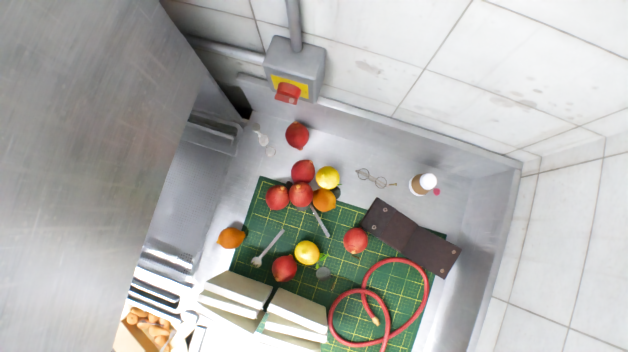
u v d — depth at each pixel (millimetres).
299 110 936
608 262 460
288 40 600
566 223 589
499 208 827
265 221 1038
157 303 1035
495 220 829
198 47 772
